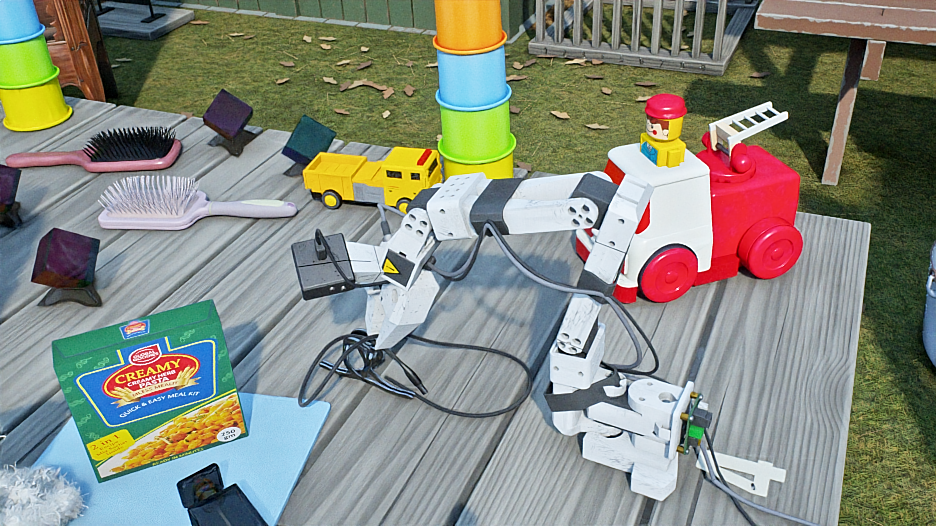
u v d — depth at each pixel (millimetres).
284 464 776
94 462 753
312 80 2962
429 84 2890
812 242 1042
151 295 1011
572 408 743
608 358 885
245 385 875
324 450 798
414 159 1108
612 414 738
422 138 2560
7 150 1342
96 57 2585
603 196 642
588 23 3308
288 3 3487
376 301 793
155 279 1037
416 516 731
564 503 735
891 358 1684
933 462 1466
